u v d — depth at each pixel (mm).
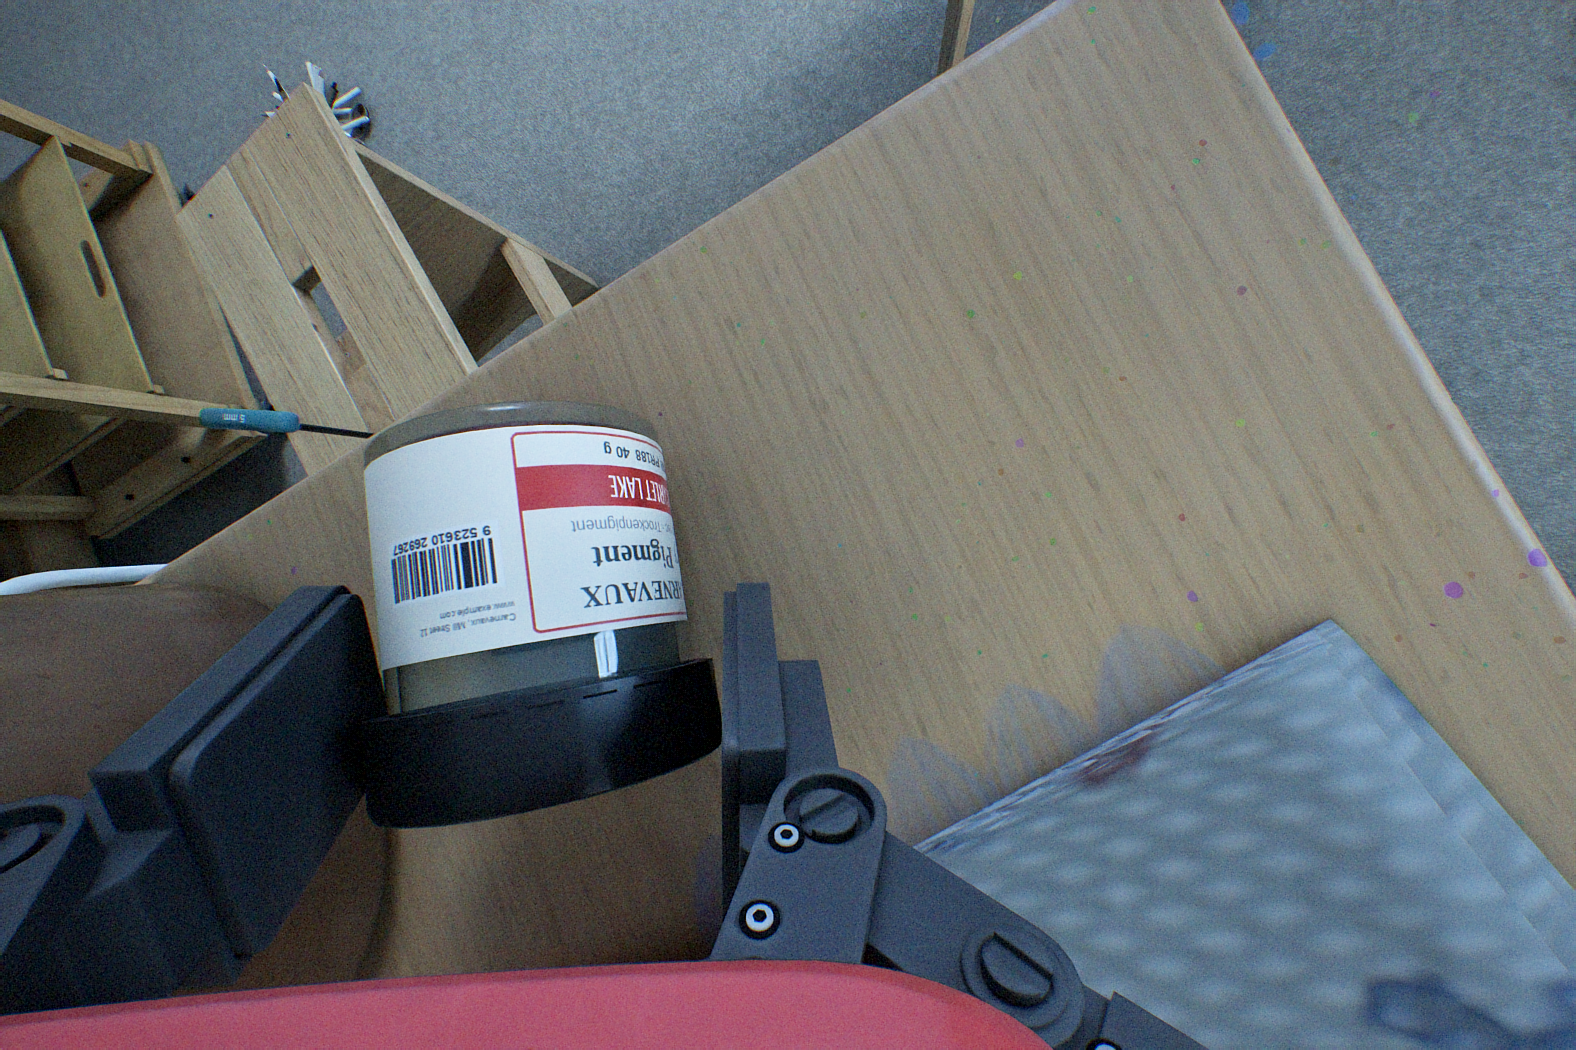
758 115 1046
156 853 73
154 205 1233
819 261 131
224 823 79
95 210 1253
